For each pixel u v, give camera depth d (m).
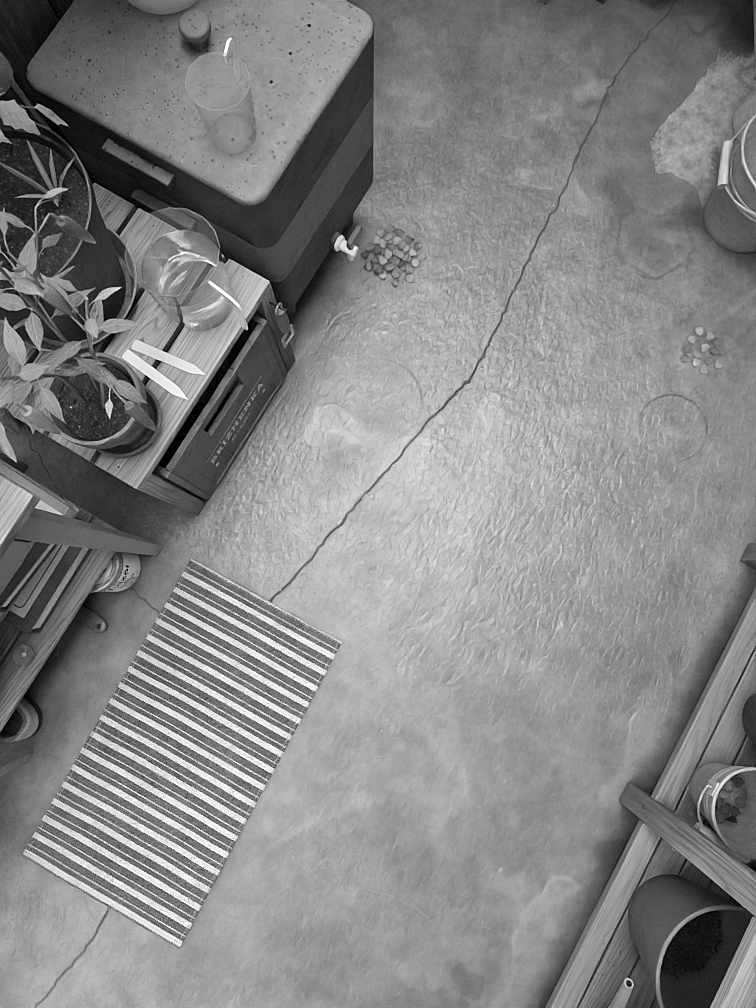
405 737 1.205
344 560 1.247
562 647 1.229
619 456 1.278
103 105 0.855
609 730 1.210
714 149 1.367
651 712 1.215
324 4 0.876
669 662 1.227
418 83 1.381
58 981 1.145
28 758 1.186
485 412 1.288
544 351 1.305
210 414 1.019
